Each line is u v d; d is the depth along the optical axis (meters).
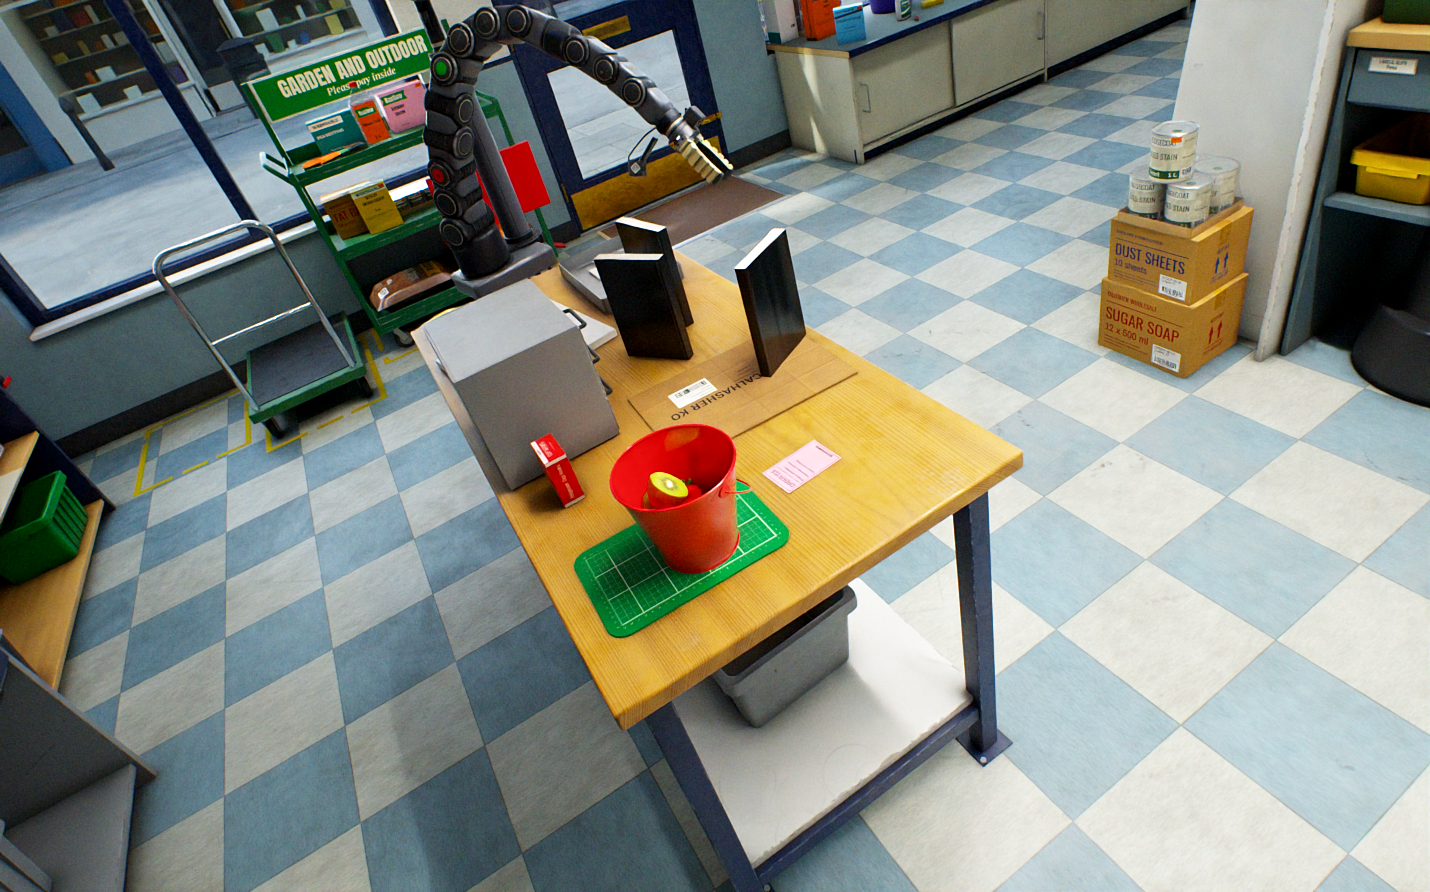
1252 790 1.349
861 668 1.522
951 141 4.220
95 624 2.471
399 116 3.433
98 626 2.459
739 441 1.210
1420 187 1.804
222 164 3.413
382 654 2.086
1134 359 2.379
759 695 1.406
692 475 1.058
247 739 1.949
